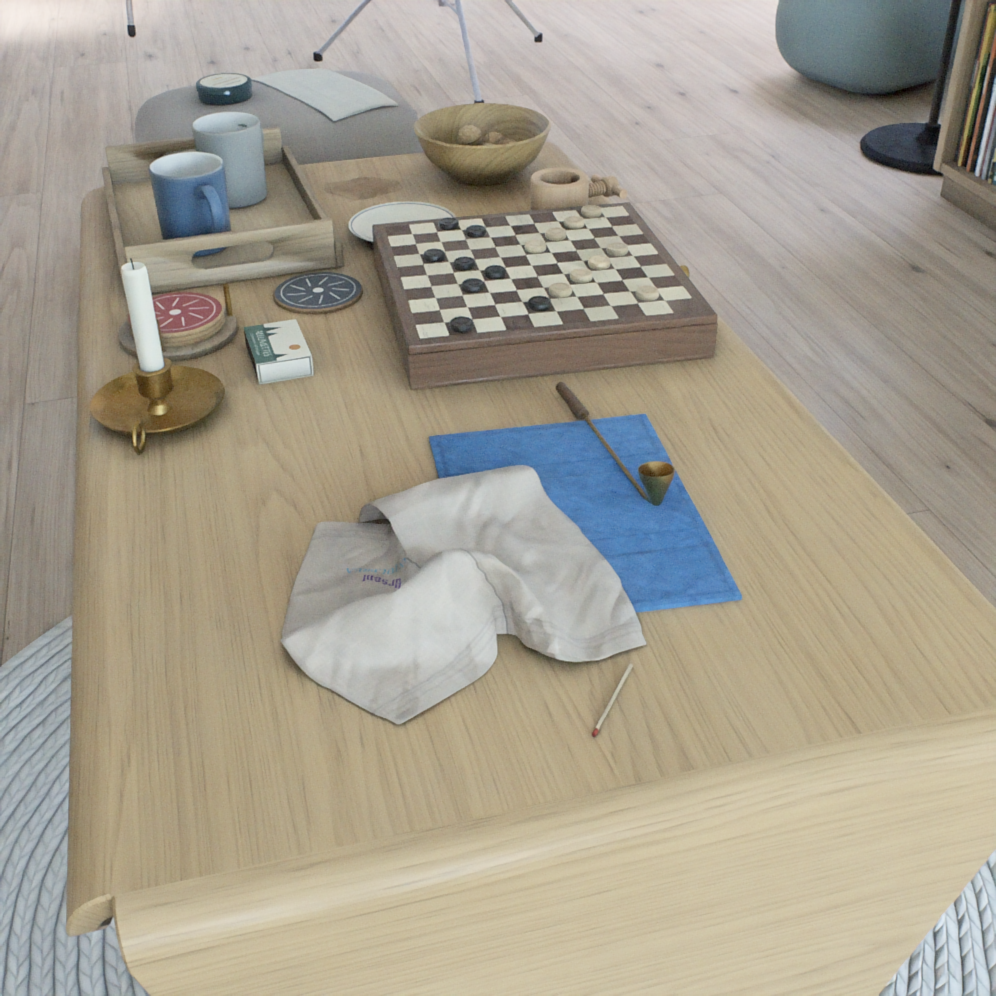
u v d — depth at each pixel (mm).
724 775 754
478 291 1211
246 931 689
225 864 703
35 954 1063
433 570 828
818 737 777
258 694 817
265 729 790
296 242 1346
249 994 717
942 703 800
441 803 737
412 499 941
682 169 2628
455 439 1068
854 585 901
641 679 823
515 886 725
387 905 706
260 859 705
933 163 2574
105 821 730
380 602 826
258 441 1078
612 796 741
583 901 750
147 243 1300
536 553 926
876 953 872
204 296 1262
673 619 873
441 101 3037
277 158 1626
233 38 3547
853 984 888
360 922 707
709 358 1190
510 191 1562
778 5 3048
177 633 869
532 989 788
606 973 799
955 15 2519
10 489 1666
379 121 2038
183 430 1095
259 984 714
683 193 2515
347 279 1339
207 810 736
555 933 761
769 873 785
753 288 2145
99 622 881
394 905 707
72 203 2516
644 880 755
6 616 1448
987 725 788
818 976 869
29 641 1411
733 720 790
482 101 2961
